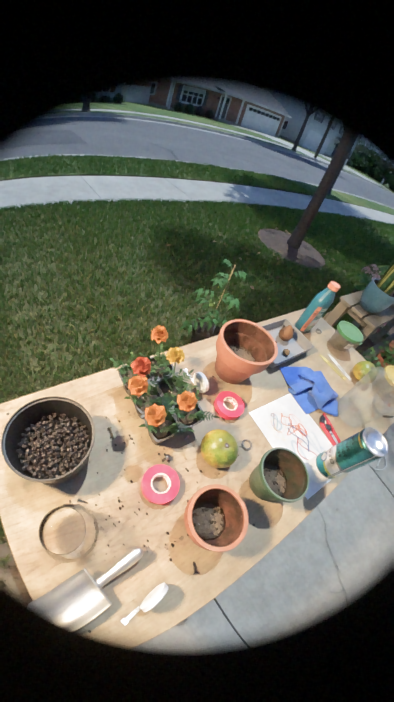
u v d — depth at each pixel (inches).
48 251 84.29
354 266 144.59
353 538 50.24
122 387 23.62
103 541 16.02
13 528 15.03
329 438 25.23
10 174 123.41
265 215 157.30
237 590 40.64
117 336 67.93
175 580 15.52
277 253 124.50
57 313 67.57
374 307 46.50
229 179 202.06
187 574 15.89
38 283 73.86
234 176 213.94
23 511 15.84
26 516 15.71
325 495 21.55
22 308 66.11
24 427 17.88
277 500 18.60
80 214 102.29
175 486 18.68
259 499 20.18
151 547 16.47
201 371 26.99
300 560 45.73
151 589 14.89
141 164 175.75
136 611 13.87
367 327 48.31
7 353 57.17
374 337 71.83
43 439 17.81
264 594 40.87
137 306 77.37
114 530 16.60
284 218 166.40
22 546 14.55
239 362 22.53
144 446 20.75
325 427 25.70
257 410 25.55
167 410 20.74
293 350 32.46
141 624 13.43
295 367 30.59
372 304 46.38
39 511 16.12
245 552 17.49
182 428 19.36
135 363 19.07
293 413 26.38
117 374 24.35
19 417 17.01
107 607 12.98
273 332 33.76
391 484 60.83
